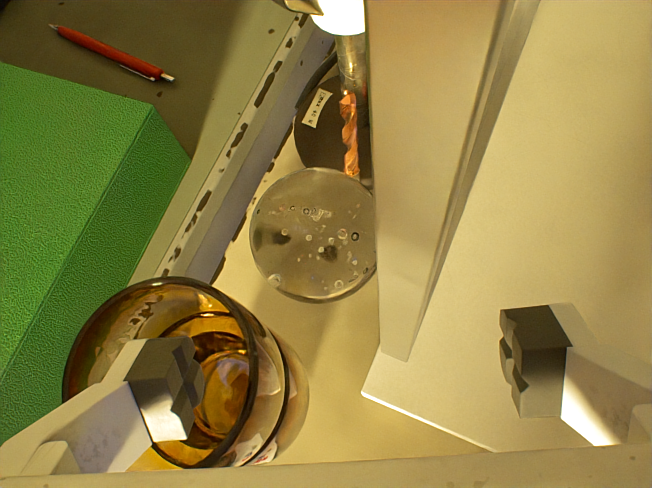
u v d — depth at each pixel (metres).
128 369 0.112
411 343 0.234
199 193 0.371
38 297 0.276
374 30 0.063
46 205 0.297
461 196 0.311
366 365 0.312
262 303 0.334
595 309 0.290
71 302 0.299
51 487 0.074
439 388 0.285
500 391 0.281
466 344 0.292
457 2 0.054
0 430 0.275
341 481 0.068
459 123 0.073
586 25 0.359
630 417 0.088
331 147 0.349
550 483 0.062
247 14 0.423
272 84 0.402
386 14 0.060
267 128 0.470
